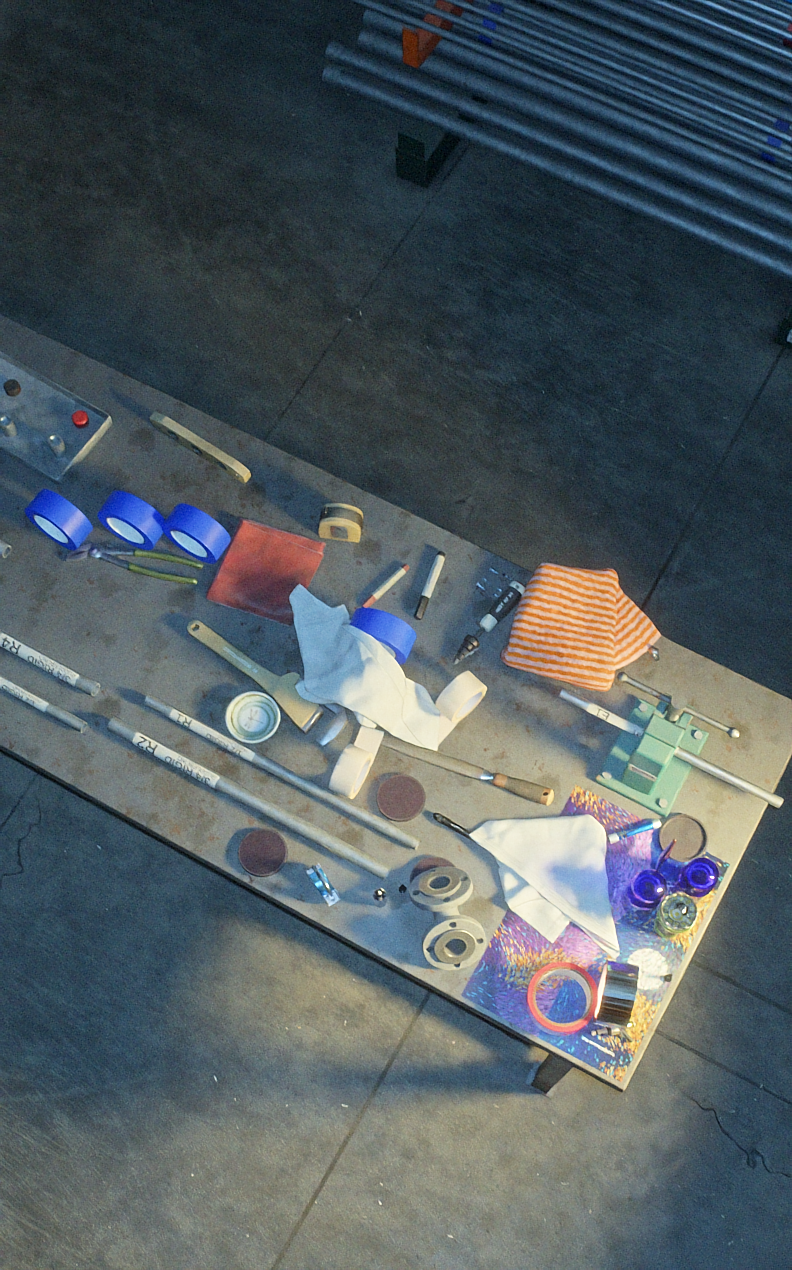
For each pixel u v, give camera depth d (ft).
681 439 12.403
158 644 8.645
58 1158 10.322
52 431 9.172
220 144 13.617
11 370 9.342
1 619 8.715
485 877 8.116
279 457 9.095
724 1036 10.590
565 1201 10.184
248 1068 10.546
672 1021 10.635
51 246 13.210
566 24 11.874
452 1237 10.104
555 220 13.251
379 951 7.972
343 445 12.413
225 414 12.537
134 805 8.287
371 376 12.660
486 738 8.412
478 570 8.798
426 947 7.977
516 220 13.254
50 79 13.946
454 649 8.614
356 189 13.402
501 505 12.189
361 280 13.028
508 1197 10.199
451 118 13.007
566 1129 10.365
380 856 8.166
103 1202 10.209
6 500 9.008
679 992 10.712
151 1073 10.538
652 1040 10.587
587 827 8.121
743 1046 10.561
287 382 12.647
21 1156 10.328
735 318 12.846
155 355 12.765
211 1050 10.595
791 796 11.247
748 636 11.738
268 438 12.446
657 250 13.120
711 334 12.787
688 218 12.582
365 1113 10.422
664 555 12.007
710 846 8.165
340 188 13.408
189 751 8.401
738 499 12.189
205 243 13.198
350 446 12.408
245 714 8.451
